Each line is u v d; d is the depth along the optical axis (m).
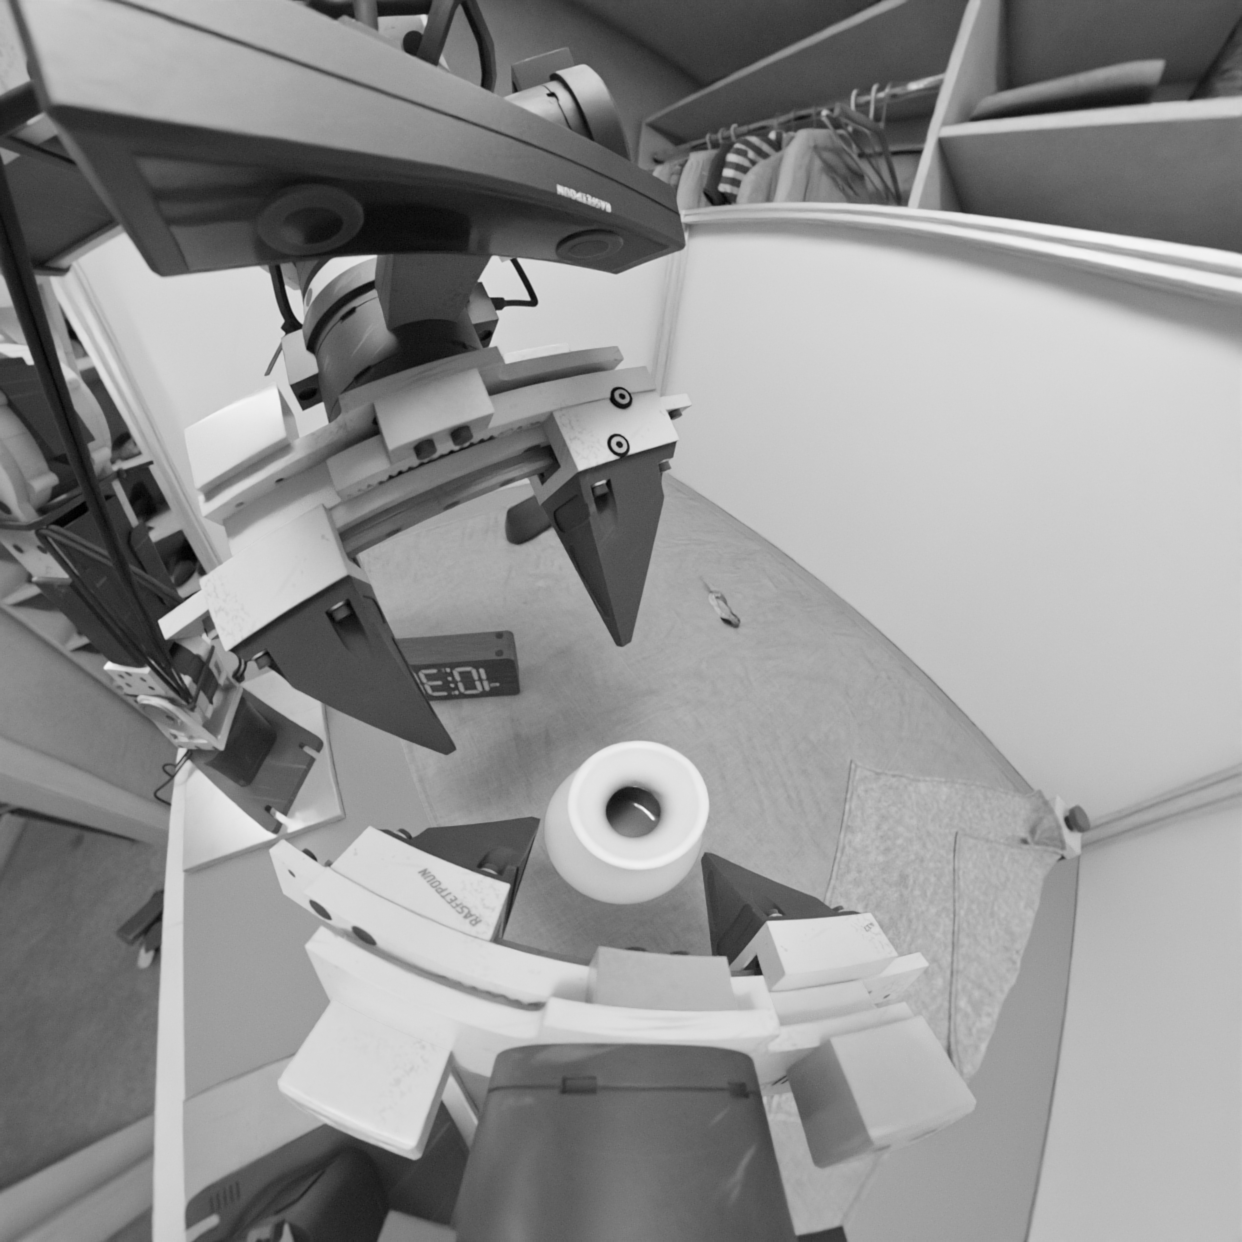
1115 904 0.139
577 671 0.449
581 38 0.340
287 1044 0.102
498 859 0.094
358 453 0.074
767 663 0.488
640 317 0.650
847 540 0.569
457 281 0.067
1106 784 0.216
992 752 0.382
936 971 0.178
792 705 0.440
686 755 0.383
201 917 0.141
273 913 0.176
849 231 0.303
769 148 0.417
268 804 0.236
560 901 0.261
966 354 0.277
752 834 0.320
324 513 0.072
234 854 0.193
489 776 0.341
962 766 0.368
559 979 0.051
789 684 0.465
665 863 0.077
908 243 0.253
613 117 0.052
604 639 0.491
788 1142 0.094
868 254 0.306
